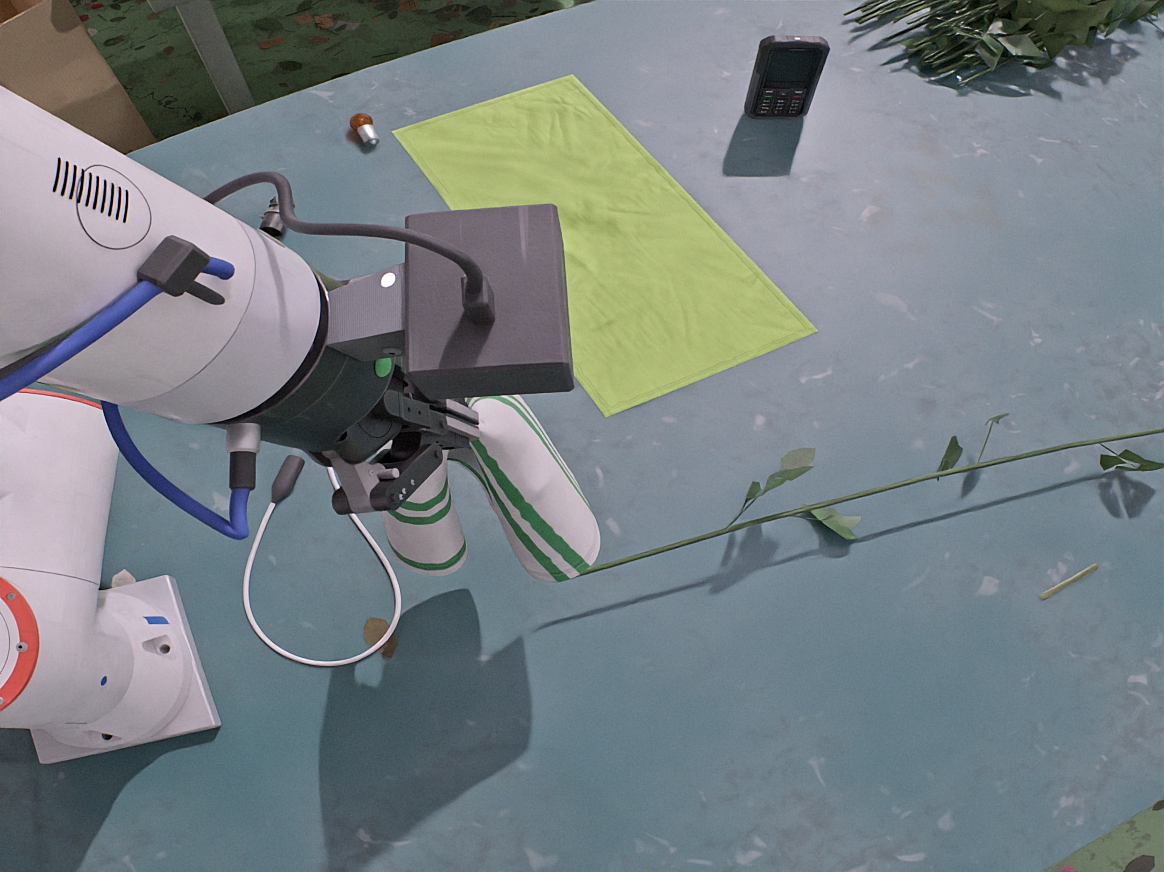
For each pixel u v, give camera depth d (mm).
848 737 714
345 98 962
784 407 822
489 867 678
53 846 677
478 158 926
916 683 730
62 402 598
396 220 899
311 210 905
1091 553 769
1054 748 706
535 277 293
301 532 781
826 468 800
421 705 727
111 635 629
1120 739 706
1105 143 944
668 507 788
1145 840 1359
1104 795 689
